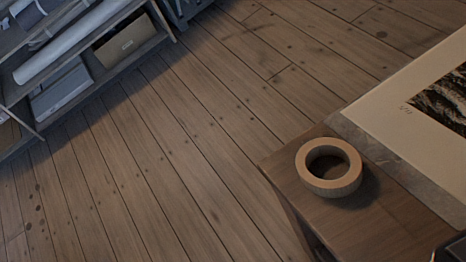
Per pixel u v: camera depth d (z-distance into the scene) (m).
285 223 1.341
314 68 1.602
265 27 1.860
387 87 0.786
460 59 0.740
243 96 1.716
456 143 0.672
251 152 1.552
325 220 0.722
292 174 0.800
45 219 1.956
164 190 1.674
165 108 1.925
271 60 1.739
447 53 0.759
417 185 0.670
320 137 0.810
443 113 0.707
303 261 1.251
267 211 1.395
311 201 0.753
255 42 1.844
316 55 1.630
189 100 1.870
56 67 2.012
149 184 1.733
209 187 1.568
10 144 2.299
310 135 0.824
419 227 0.642
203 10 2.166
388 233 0.660
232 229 1.428
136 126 1.965
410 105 0.744
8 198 2.196
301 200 0.764
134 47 2.151
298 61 1.661
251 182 1.485
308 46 1.674
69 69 2.335
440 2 1.466
